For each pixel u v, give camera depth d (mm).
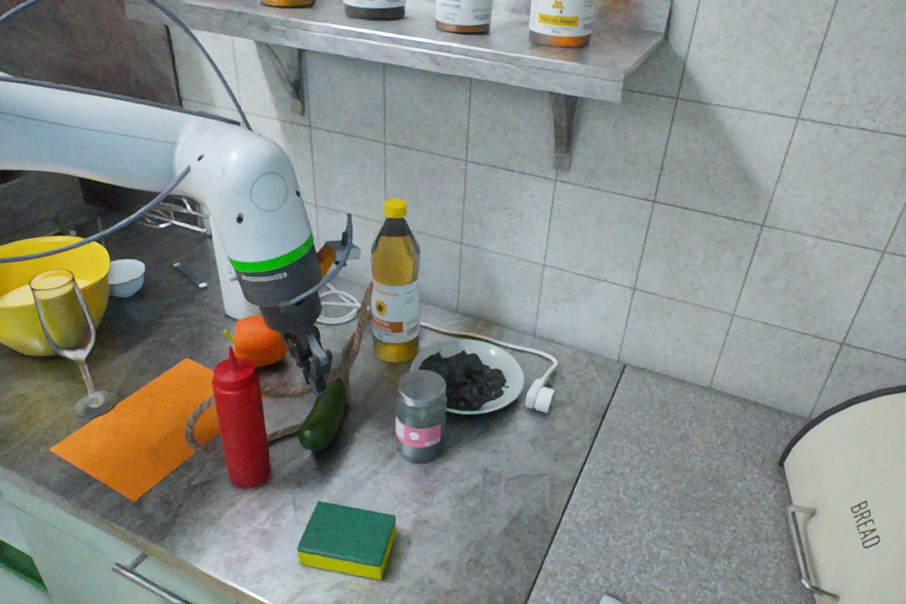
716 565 816
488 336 1186
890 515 731
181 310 1210
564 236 1079
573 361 1137
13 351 1093
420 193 1157
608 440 985
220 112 1261
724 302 1018
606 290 1094
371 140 1148
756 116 875
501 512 868
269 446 946
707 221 969
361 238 1263
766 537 854
